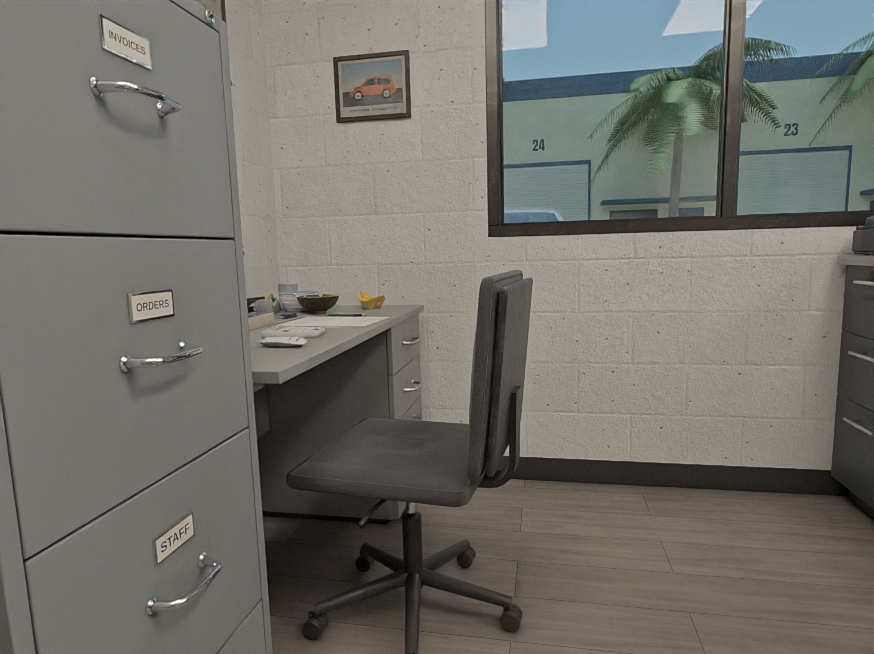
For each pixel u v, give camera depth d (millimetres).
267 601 1019
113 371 655
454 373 2311
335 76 2216
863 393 1848
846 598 1492
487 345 1115
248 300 1832
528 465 2302
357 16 2182
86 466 617
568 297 2180
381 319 1715
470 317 2265
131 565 684
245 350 944
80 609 609
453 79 2147
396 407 1902
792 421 2089
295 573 1678
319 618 1397
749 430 2123
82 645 612
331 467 1282
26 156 546
